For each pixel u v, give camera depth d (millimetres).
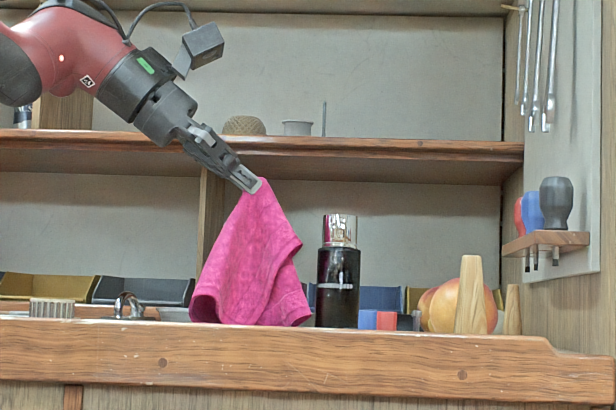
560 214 970
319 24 1748
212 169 1268
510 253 1120
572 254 1029
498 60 1722
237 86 1744
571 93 1061
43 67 1144
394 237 1698
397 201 1705
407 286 1537
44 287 1691
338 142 1406
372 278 1693
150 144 1453
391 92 1726
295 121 1507
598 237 943
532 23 1352
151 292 1684
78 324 888
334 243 1239
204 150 1205
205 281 1184
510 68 1640
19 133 1435
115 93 1215
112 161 1569
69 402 894
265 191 1251
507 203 1626
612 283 892
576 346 1041
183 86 1750
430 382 864
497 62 1721
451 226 1695
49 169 1697
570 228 1044
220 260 1199
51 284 1691
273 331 877
